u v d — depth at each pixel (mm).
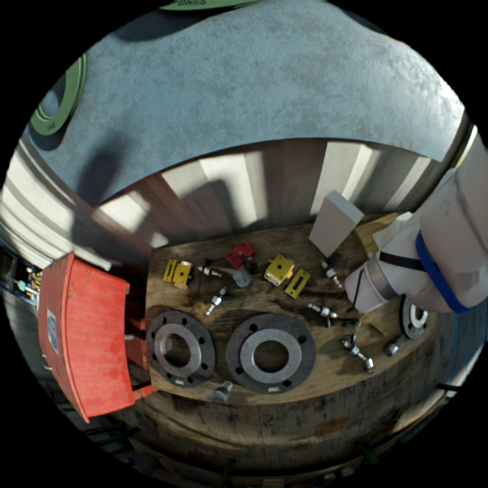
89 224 300
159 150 149
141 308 541
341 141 177
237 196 308
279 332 260
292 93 105
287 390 202
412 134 106
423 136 96
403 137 120
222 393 180
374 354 204
